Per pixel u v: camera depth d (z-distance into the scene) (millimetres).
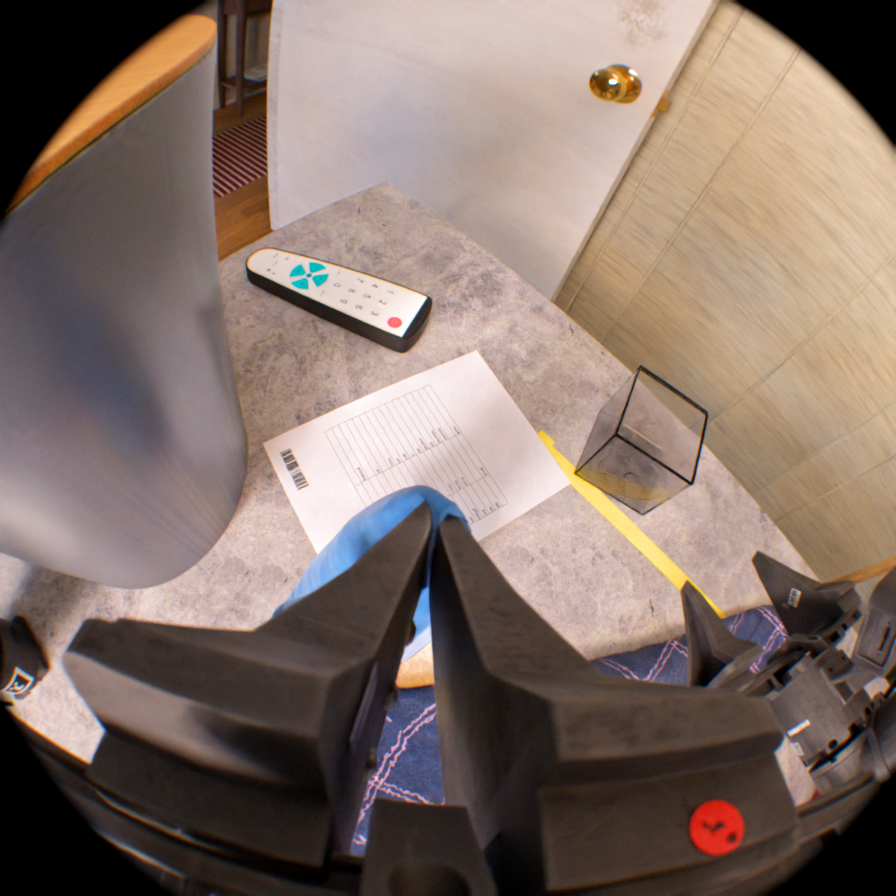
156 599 282
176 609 284
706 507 427
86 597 262
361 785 64
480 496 376
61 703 218
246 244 1357
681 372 925
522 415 417
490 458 393
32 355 80
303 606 62
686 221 694
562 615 352
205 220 149
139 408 146
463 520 104
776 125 453
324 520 340
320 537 334
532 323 467
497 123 655
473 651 62
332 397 383
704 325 812
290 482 345
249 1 1108
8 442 87
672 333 878
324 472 355
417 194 885
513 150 682
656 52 411
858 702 165
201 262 157
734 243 656
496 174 740
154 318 131
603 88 457
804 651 211
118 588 275
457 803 63
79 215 71
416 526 94
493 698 52
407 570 77
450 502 102
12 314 66
